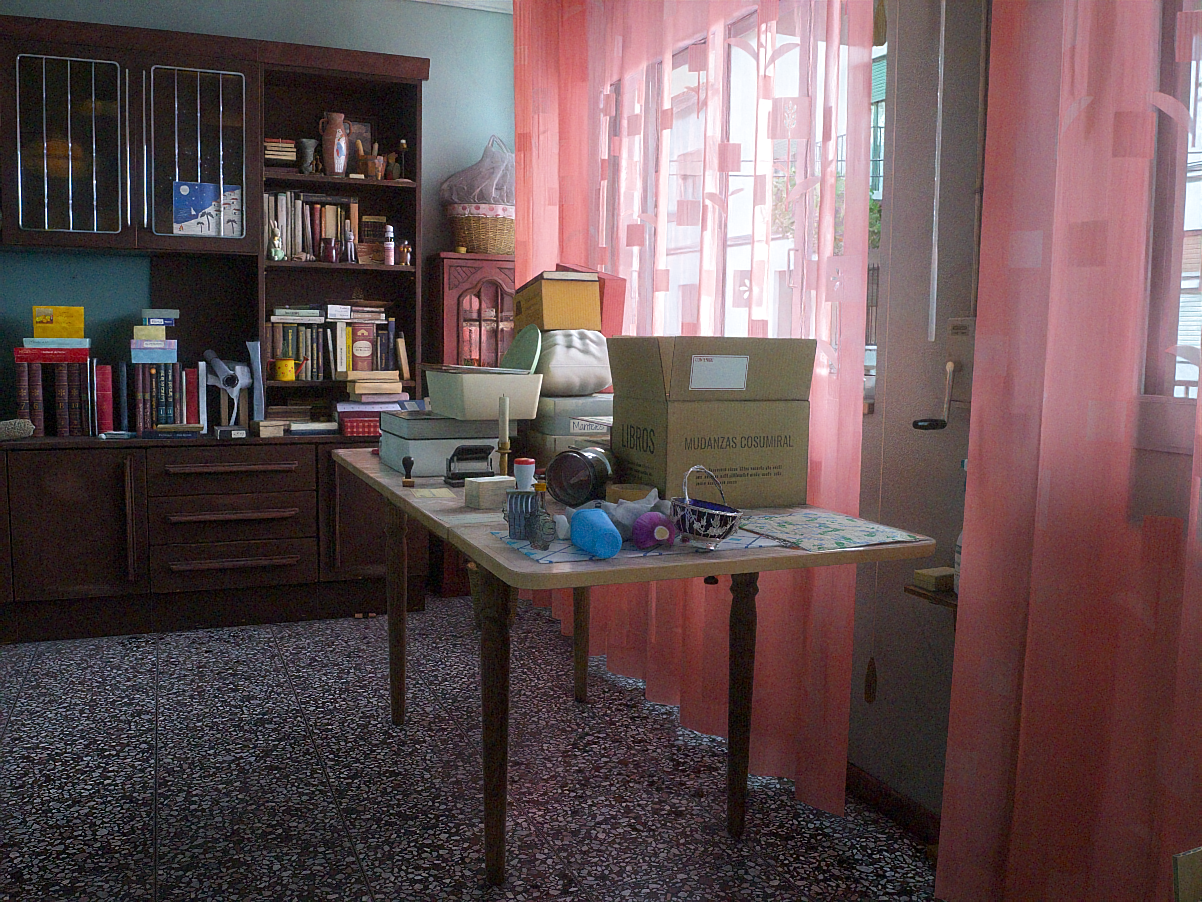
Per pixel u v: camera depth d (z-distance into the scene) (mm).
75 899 1934
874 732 2427
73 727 2807
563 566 1558
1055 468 1619
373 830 2267
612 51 3253
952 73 2123
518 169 4092
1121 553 1579
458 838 2240
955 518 2159
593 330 2809
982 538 1855
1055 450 1619
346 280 4277
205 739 2757
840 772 2283
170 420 3840
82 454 3554
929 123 2195
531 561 1589
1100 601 1583
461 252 4234
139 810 2323
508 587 1986
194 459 3705
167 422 3838
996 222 1801
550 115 3883
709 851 2201
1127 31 1496
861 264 2163
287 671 3349
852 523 1929
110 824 2248
